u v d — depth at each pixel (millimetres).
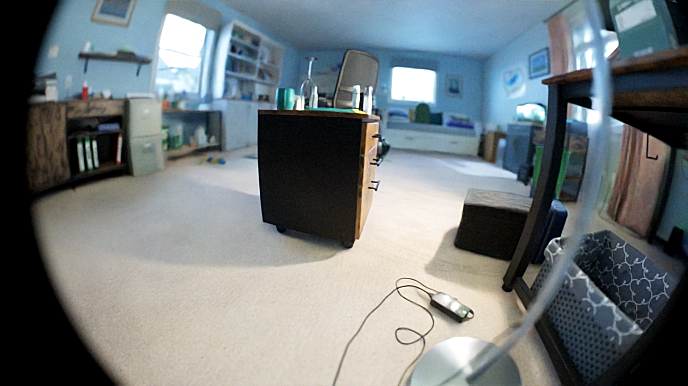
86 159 504
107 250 271
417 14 2815
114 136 922
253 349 283
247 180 1508
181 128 1944
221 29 2257
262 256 671
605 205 977
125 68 959
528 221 501
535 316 160
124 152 945
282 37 3986
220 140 2399
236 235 764
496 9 2122
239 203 1084
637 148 603
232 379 174
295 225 801
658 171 378
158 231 573
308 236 876
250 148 2947
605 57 106
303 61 5114
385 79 4883
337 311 478
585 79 296
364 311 488
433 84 4819
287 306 462
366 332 409
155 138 1242
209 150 2481
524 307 386
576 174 1256
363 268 696
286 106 785
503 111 3457
